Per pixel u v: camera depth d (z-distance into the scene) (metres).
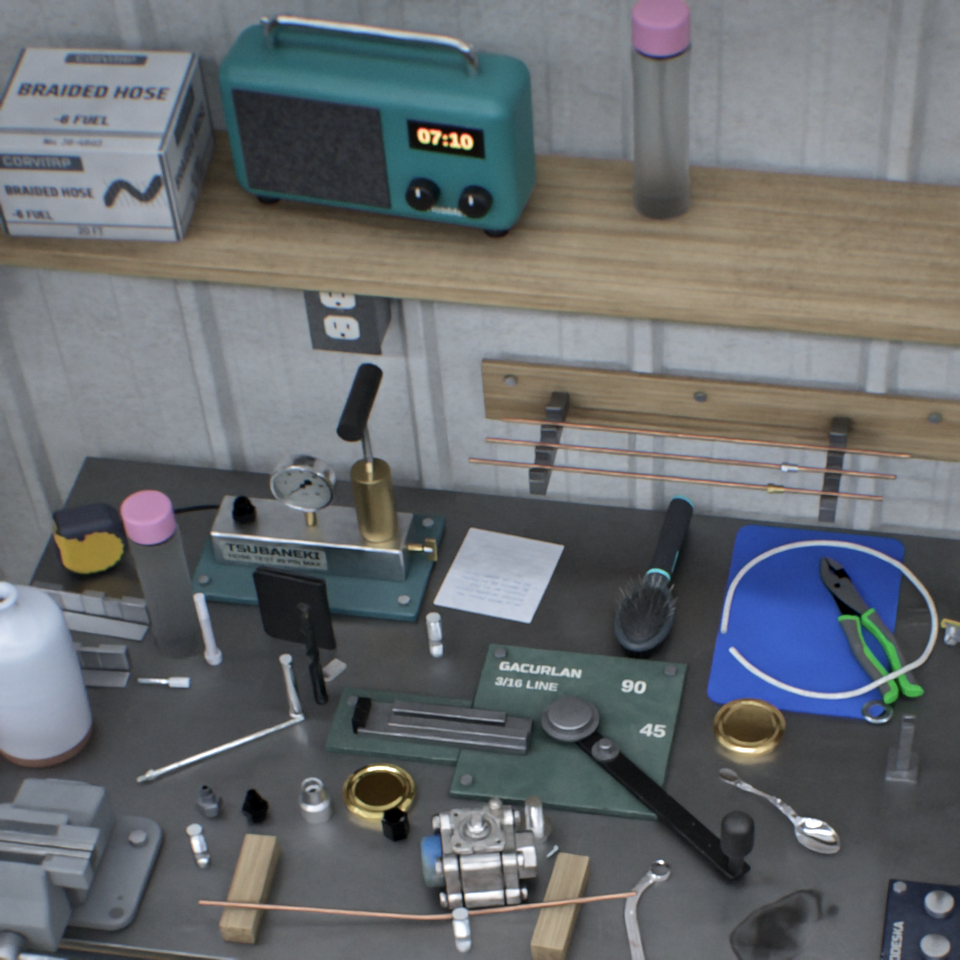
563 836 2.215
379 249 2.049
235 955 2.141
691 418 2.360
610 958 2.126
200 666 2.366
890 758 2.255
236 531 2.403
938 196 2.071
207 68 2.140
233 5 2.079
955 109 2.041
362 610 2.393
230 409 2.492
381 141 1.980
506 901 2.169
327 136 1.991
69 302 2.412
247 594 2.411
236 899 2.147
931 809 2.222
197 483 2.534
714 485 2.268
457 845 2.111
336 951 2.140
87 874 2.063
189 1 2.083
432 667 2.355
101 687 2.352
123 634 2.393
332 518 2.410
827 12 1.981
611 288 2.006
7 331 2.457
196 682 2.352
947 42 1.988
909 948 2.108
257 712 2.325
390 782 2.250
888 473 2.416
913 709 2.300
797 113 2.072
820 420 2.333
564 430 2.442
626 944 2.135
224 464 2.546
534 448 2.473
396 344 2.384
